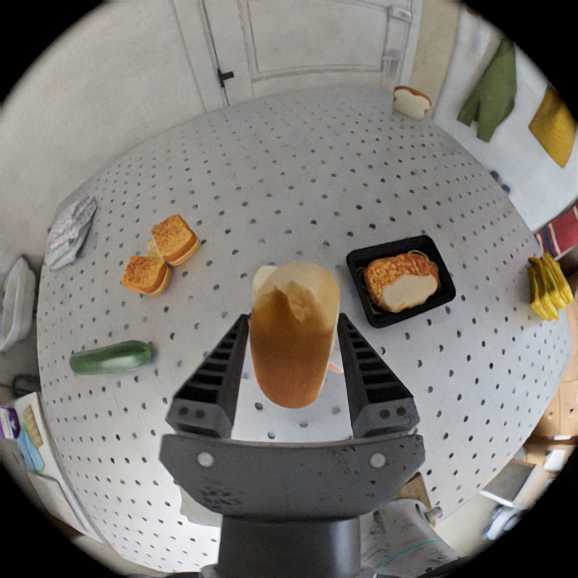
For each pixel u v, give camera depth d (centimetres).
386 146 48.0
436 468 22.0
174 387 30.7
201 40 37.9
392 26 40.3
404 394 8.5
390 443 6.2
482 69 39.8
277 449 6.5
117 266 40.0
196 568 13.8
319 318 11.6
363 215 39.8
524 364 25.4
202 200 44.0
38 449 24.4
